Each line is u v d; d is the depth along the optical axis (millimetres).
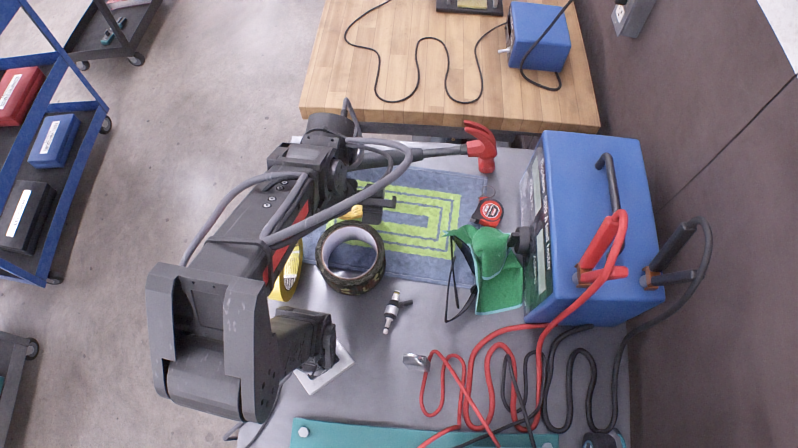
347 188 605
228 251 325
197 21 2301
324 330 572
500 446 573
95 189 1860
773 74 399
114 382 1504
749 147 447
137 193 1845
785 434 346
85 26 2160
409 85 910
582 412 644
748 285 438
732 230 477
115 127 2005
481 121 892
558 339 680
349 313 718
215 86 2085
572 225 586
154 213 1802
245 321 281
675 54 614
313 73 929
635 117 763
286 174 412
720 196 505
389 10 1009
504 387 660
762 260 417
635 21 712
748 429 398
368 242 754
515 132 971
